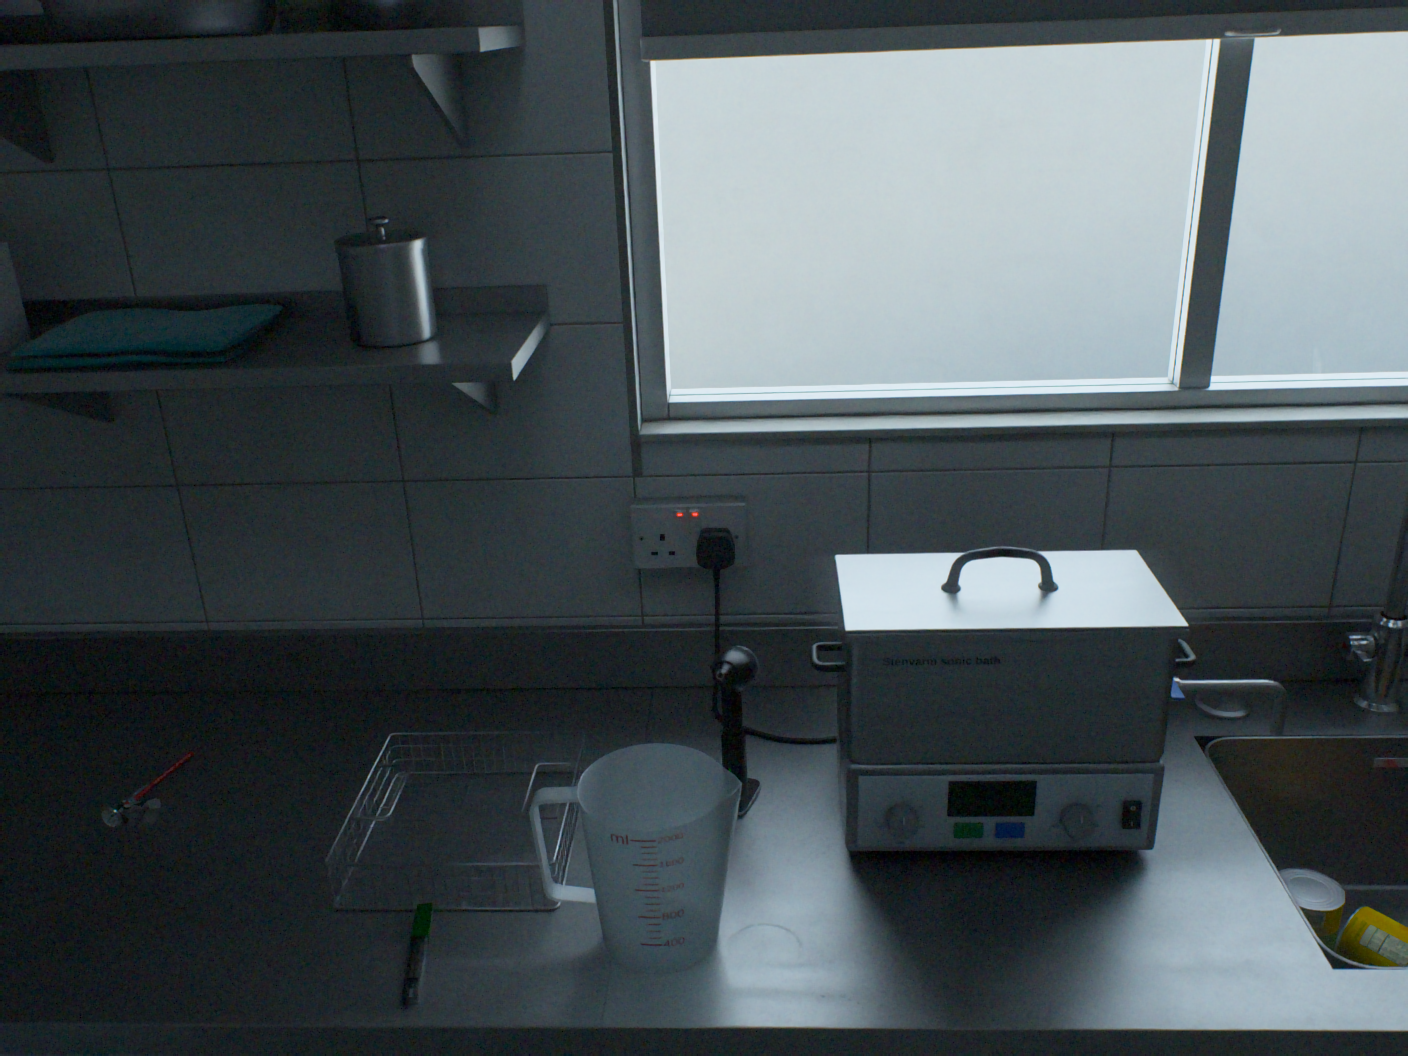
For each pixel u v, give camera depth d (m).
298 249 1.472
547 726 1.587
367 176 1.435
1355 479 1.527
